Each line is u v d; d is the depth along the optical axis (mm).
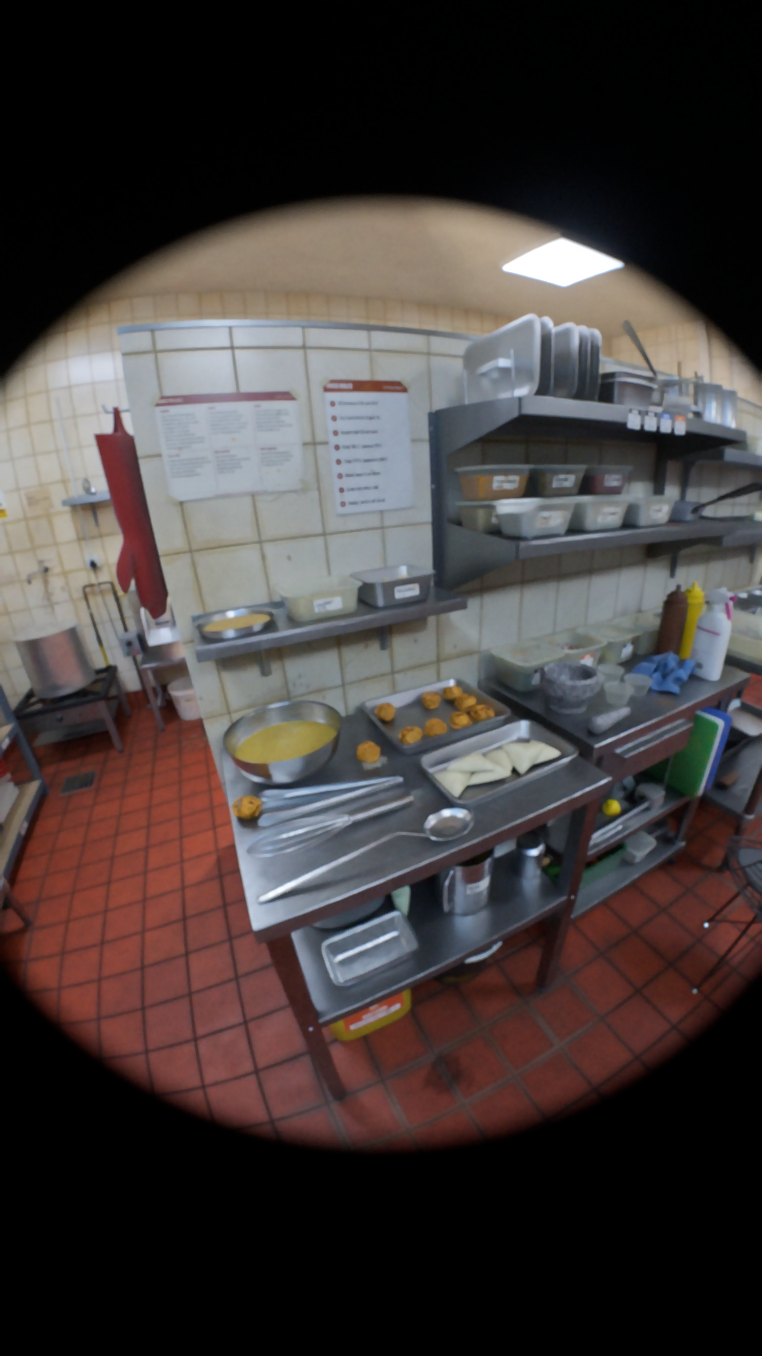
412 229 1940
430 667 1262
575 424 1091
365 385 909
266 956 1376
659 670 1203
